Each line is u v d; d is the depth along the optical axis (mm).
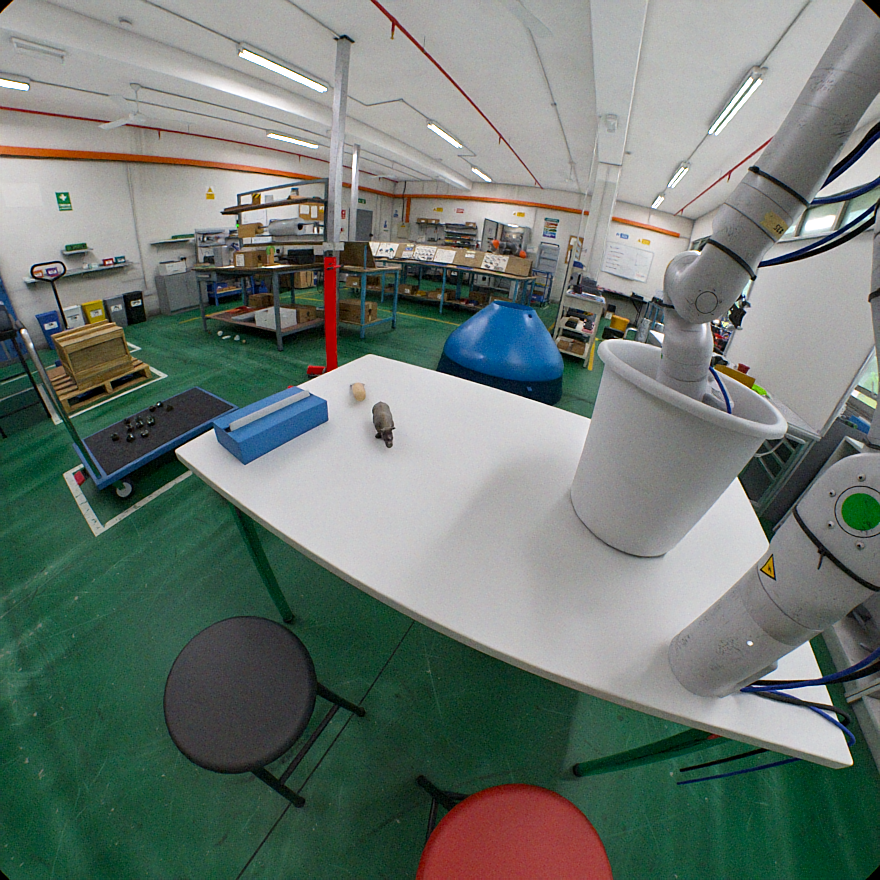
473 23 1614
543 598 392
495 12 1464
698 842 452
